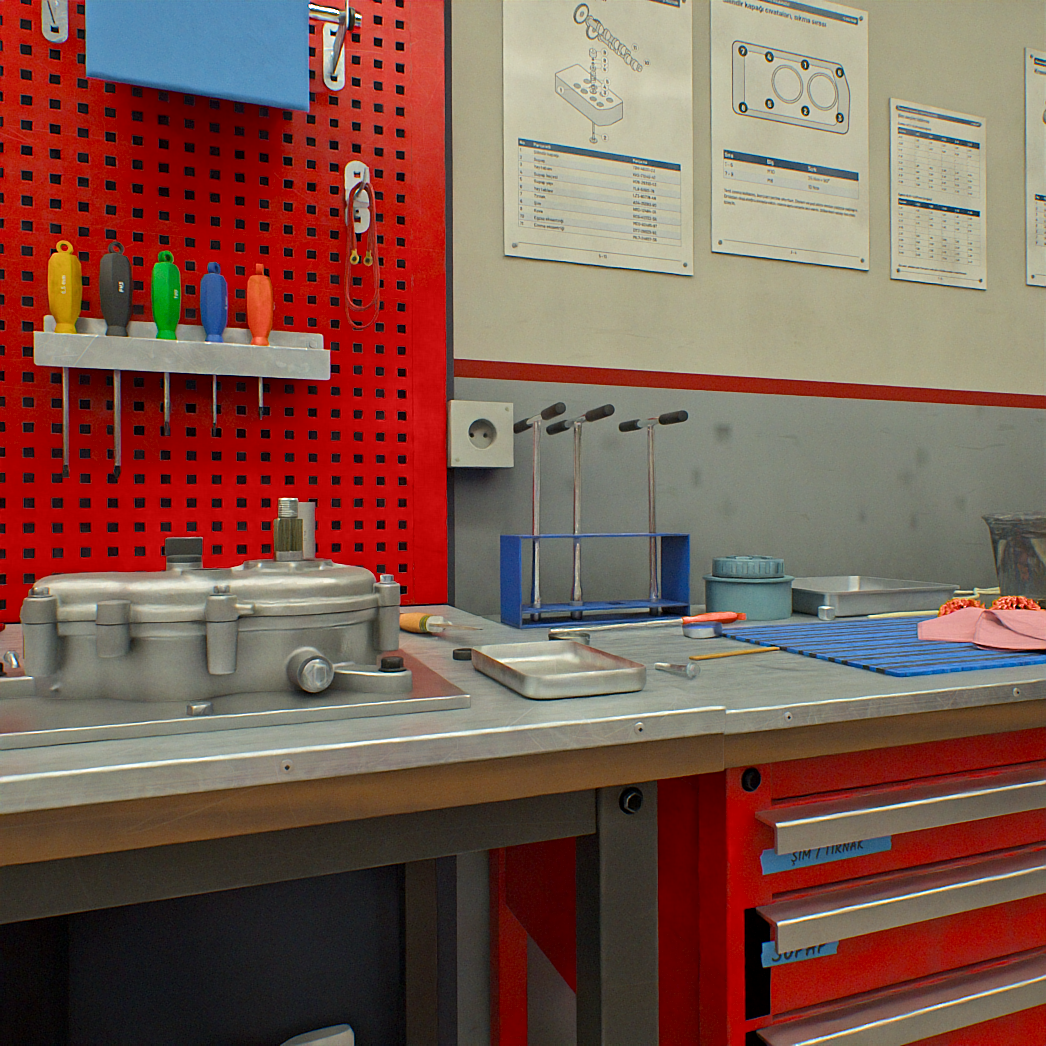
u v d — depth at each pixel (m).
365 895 1.081
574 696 0.526
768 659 0.777
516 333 1.155
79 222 0.936
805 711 0.597
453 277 1.124
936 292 1.422
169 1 0.823
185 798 0.399
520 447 1.157
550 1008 1.172
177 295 0.933
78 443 0.935
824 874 0.640
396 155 1.097
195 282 0.978
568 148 1.180
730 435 1.277
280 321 1.012
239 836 0.440
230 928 1.024
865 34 1.365
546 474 1.171
